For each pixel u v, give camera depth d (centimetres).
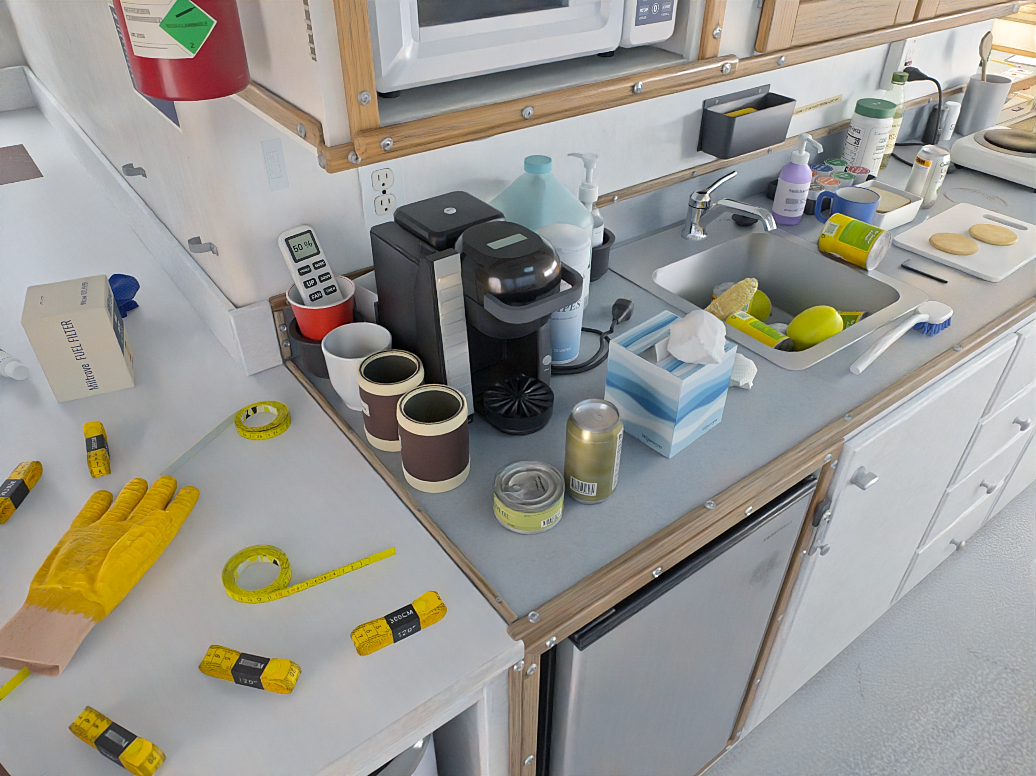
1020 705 169.6
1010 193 171.4
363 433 101.7
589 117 129.1
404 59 72.9
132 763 63.6
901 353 118.9
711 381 96.6
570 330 111.5
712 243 148.5
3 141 189.3
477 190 122.2
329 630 77.1
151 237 135.0
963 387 126.3
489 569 83.6
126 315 124.1
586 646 86.4
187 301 128.6
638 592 92.2
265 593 79.1
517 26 80.0
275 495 92.2
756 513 103.0
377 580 82.2
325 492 92.8
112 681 72.2
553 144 127.2
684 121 144.1
